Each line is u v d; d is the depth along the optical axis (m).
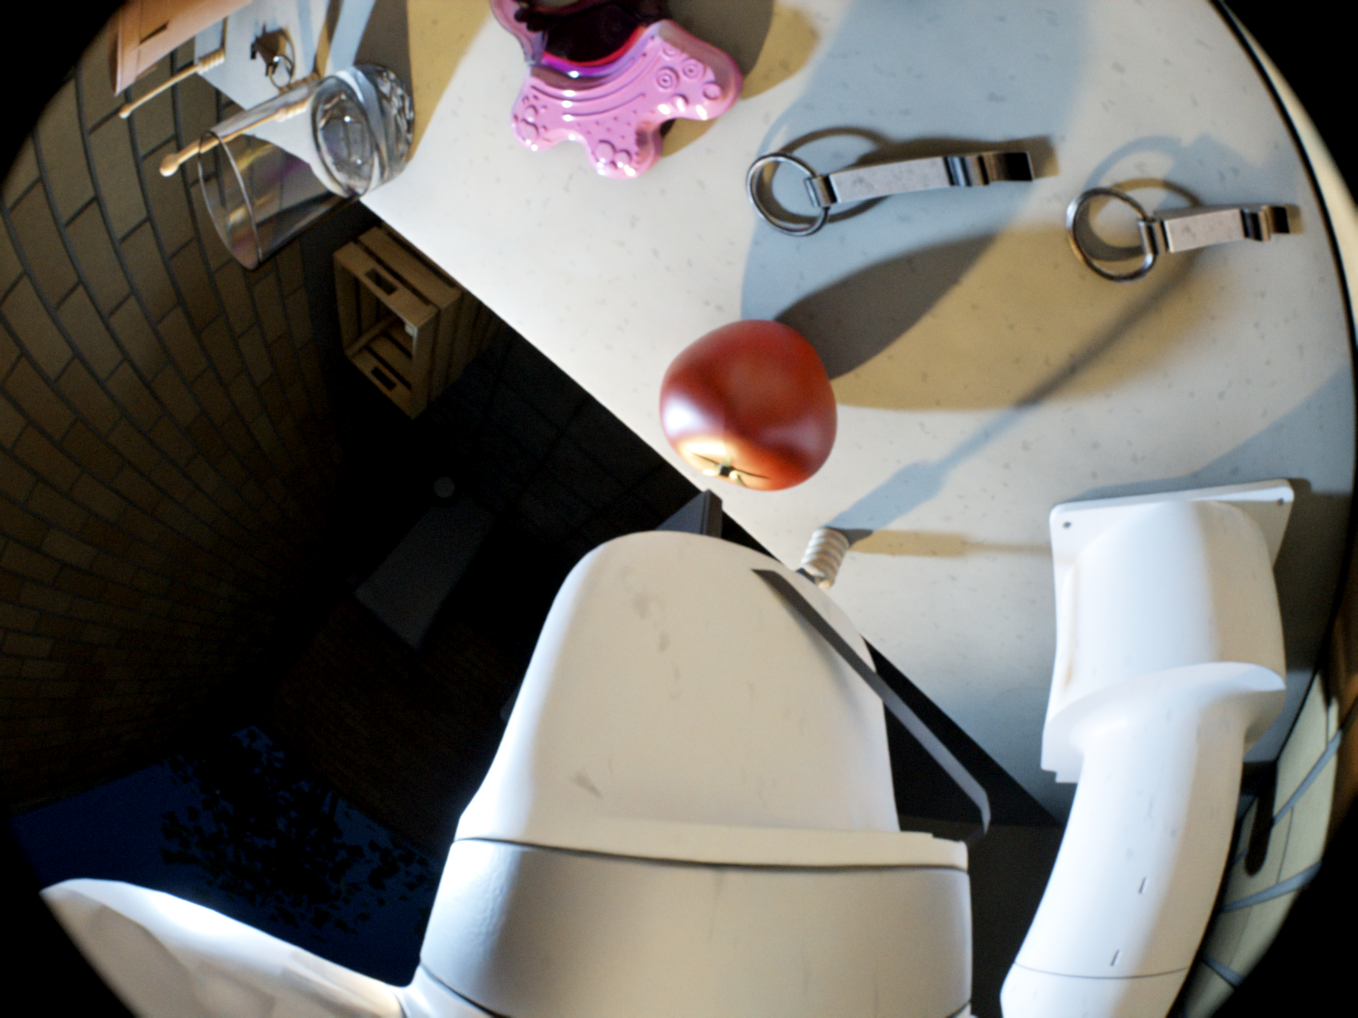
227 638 1.478
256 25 0.104
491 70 0.130
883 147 0.105
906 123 0.095
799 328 0.171
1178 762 0.072
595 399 1.423
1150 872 0.055
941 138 0.093
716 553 0.077
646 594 0.069
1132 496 0.130
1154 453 0.114
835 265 0.144
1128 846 0.069
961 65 0.072
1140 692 0.098
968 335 0.136
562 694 0.058
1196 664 0.076
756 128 0.119
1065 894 0.080
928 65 0.077
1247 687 0.063
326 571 2.467
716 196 0.145
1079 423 0.130
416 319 0.812
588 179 0.160
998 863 0.733
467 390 1.766
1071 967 0.052
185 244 0.413
